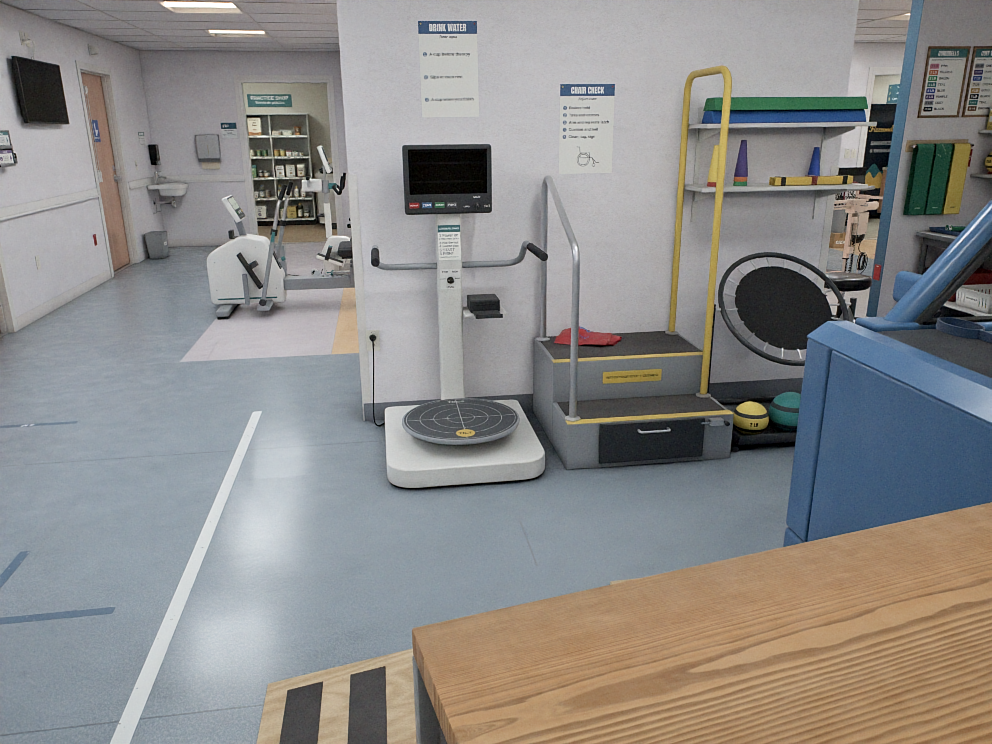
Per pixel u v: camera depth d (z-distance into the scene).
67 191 7.254
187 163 10.229
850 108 3.747
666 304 4.202
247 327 6.142
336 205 10.665
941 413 1.672
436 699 0.745
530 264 4.020
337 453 3.725
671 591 0.896
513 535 2.957
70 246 7.250
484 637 0.818
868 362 1.921
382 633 2.389
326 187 7.723
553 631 0.826
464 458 3.399
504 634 0.822
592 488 3.337
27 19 6.621
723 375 4.385
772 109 3.683
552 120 3.816
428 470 3.305
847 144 10.038
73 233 7.338
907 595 0.886
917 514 1.766
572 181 3.922
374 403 4.117
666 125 3.909
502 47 3.679
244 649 2.323
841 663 0.774
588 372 3.713
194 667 2.248
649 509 3.149
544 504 3.199
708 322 3.670
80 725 2.035
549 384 3.782
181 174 10.258
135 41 8.826
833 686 0.743
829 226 4.205
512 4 3.629
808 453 2.210
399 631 2.398
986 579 0.916
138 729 2.019
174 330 6.070
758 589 0.899
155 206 10.087
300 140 12.678
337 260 7.814
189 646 2.340
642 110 3.868
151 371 5.034
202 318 6.452
